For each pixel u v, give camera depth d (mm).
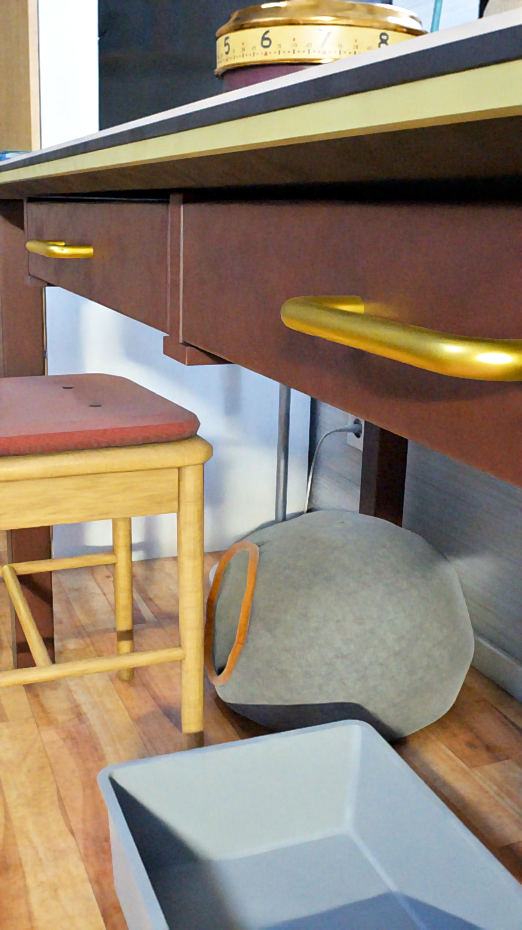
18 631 1379
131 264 537
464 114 185
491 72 176
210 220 409
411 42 201
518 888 794
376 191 402
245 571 1493
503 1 502
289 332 340
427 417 259
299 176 295
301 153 269
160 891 971
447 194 412
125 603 1381
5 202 1218
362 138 229
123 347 1775
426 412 259
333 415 1911
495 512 1425
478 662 1472
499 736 1289
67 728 1279
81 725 1288
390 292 272
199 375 1849
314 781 1048
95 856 1025
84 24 1599
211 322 418
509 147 189
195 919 933
